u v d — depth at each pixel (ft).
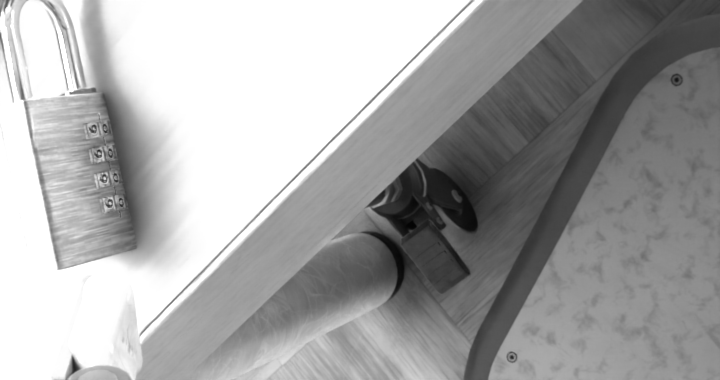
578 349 2.783
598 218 2.705
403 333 3.957
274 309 3.139
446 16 1.036
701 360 2.639
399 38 1.062
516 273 2.840
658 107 2.589
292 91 1.124
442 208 3.545
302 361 4.166
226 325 1.499
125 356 0.850
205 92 1.170
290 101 1.127
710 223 2.576
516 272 2.840
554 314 2.798
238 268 1.266
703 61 2.518
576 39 3.497
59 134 1.146
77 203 1.155
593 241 2.720
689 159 2.575
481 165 3.721
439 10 1.038
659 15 3.358
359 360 4.056
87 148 1.181
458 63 1.143
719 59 2.499
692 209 2.591
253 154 1.156
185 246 1.214
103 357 0.812
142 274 1.247
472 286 3.808
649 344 2.695
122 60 1.212
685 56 2.538
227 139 1.168
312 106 1.116
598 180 2.689
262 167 1.154
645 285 2.676
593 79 3.495
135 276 1.252
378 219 3.929
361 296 3.611
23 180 1.125
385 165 1.321
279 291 3.202
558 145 3.587
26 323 1.341
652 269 2.662
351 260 3.612
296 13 1.107
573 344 2.788
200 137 1.182
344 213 1.396
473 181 3.744
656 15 3.363
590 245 2.726
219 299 1.336
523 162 3.652
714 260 2.586
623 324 2.718
